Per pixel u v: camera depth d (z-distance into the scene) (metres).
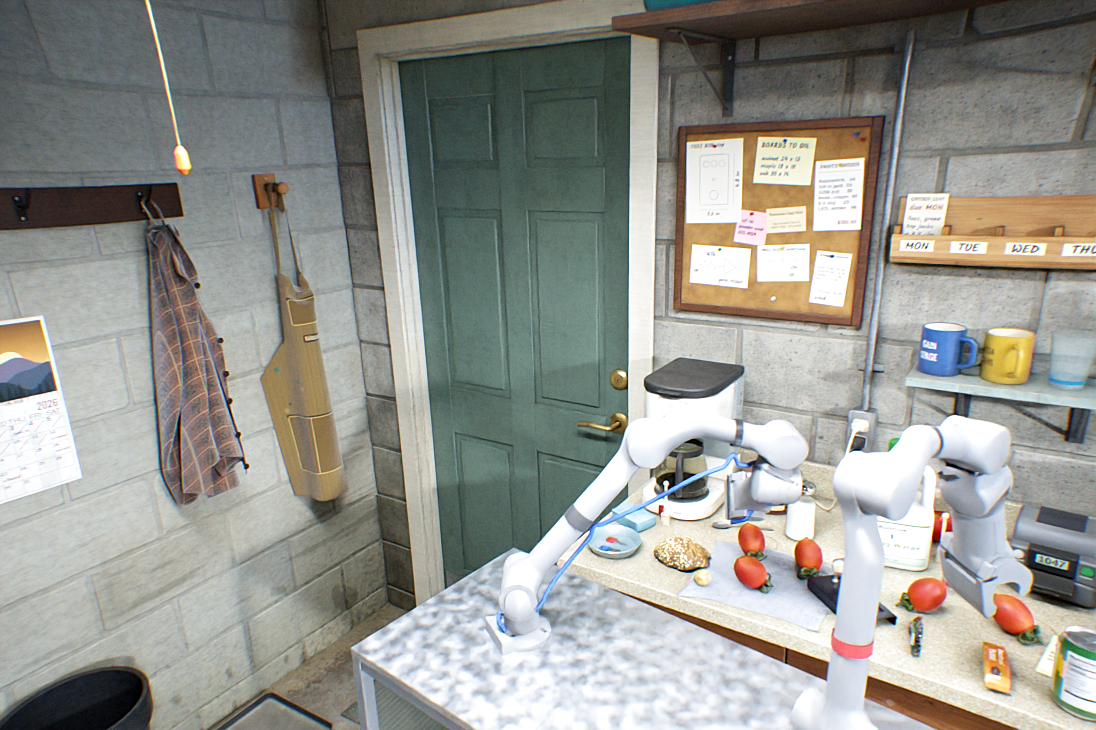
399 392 2.657
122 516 2.108
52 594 1.996
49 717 2.009
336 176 2.538
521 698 1.222
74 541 2.016
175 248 2.031
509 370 2.449
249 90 2.232
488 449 2.607
